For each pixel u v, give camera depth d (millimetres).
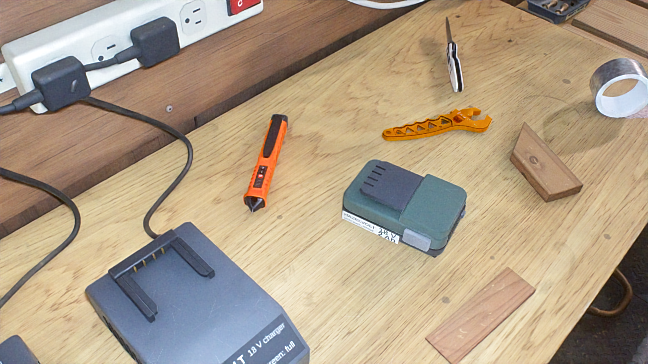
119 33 468
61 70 426
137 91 558
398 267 539
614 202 609
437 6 903
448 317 502
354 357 472
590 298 520
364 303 510
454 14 887
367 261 543
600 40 1081
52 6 444
